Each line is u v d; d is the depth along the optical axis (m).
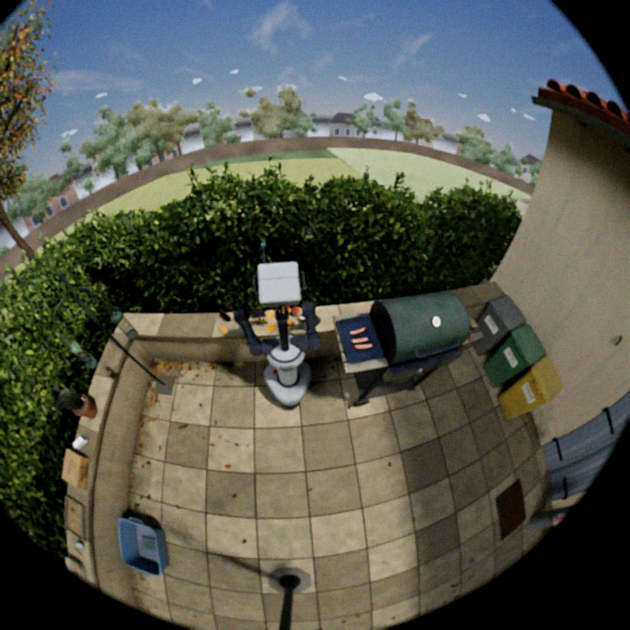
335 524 0.825
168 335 1.659
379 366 1.090
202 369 1.961
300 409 1.652
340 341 1.245
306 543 0.705
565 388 0.650
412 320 1.070
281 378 1.523
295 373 1.491
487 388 1.448
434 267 1.876
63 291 1.235
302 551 0.644
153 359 1.989
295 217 1.580
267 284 0.901
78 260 1.423
